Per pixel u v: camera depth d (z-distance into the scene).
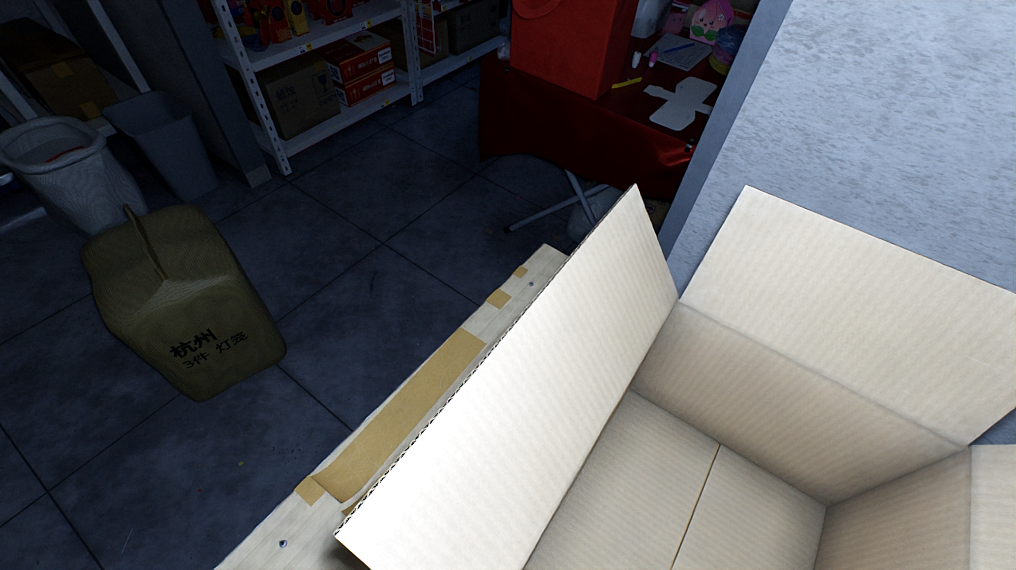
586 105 1.188
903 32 0.466
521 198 2.061
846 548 0.447
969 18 0.433
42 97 1.700
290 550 0.465
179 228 1.236
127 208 1.174
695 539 0.489
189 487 1.229
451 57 2.627
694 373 0.505
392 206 1.978
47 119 1.613
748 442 0.526
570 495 0.510
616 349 0.372
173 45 1.569
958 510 0.345
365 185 2.056
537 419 0.306
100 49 2.080
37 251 1.709
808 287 0.388
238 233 1.825
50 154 1.621
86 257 1.170
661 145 1.123
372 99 2.292
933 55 0.463
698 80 1.289
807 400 0.434
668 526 0.495
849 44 0.497
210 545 1.147
